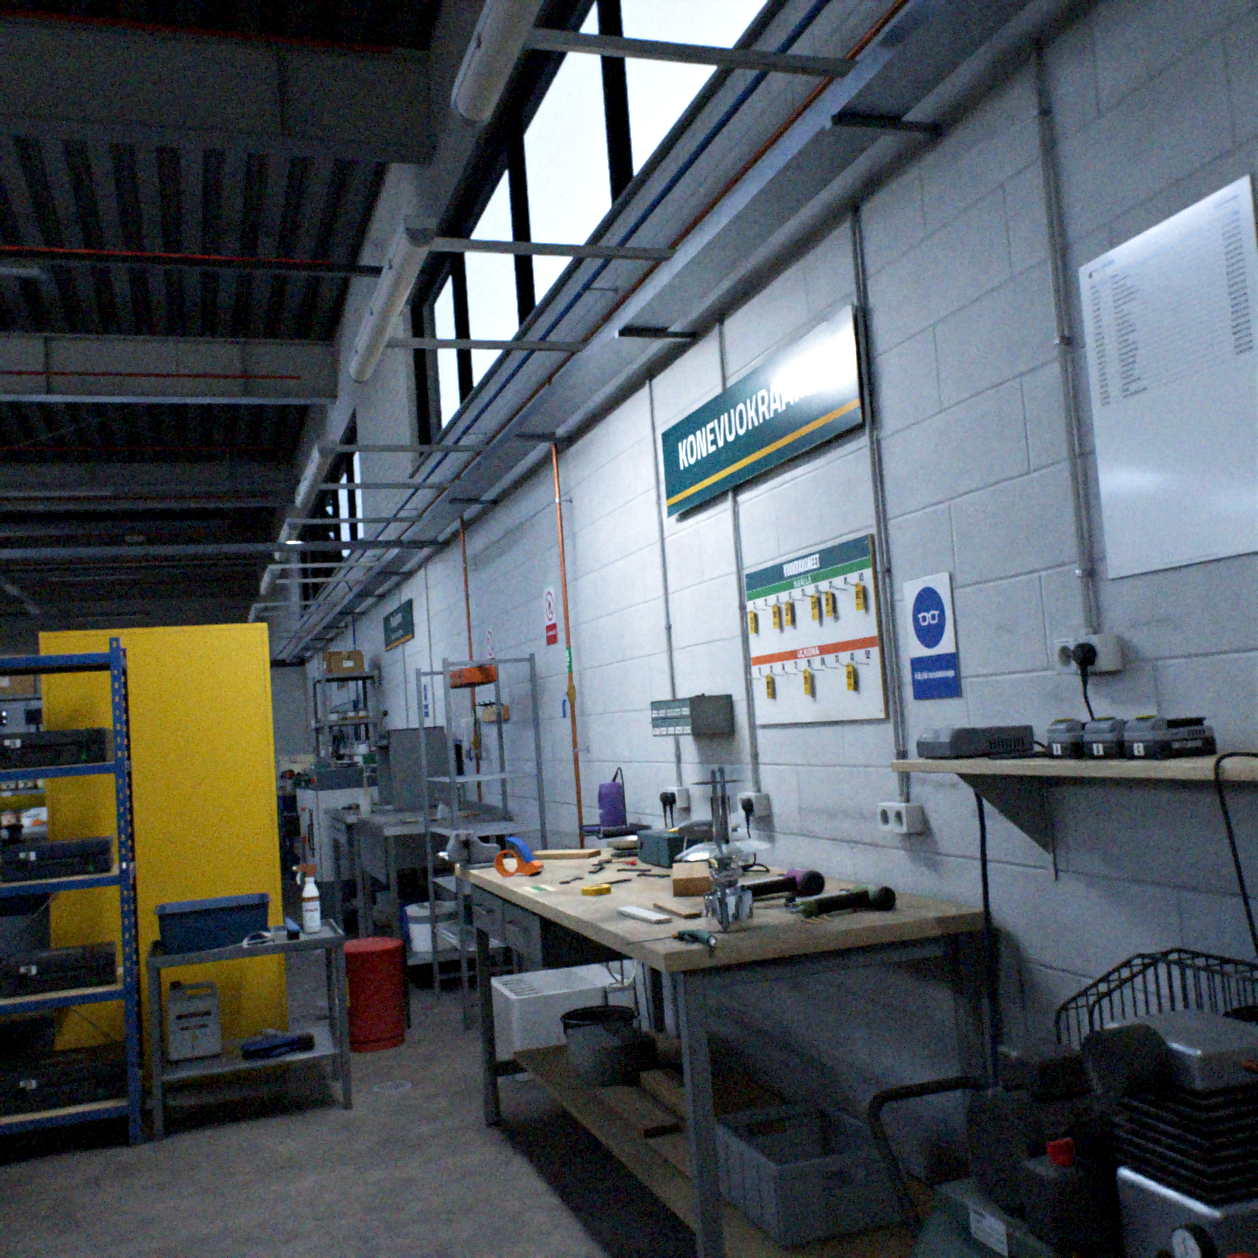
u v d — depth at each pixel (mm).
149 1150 4582
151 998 4710
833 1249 2754
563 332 5784
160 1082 4695
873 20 3154
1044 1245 1959
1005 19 2481
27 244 10953
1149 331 2304
